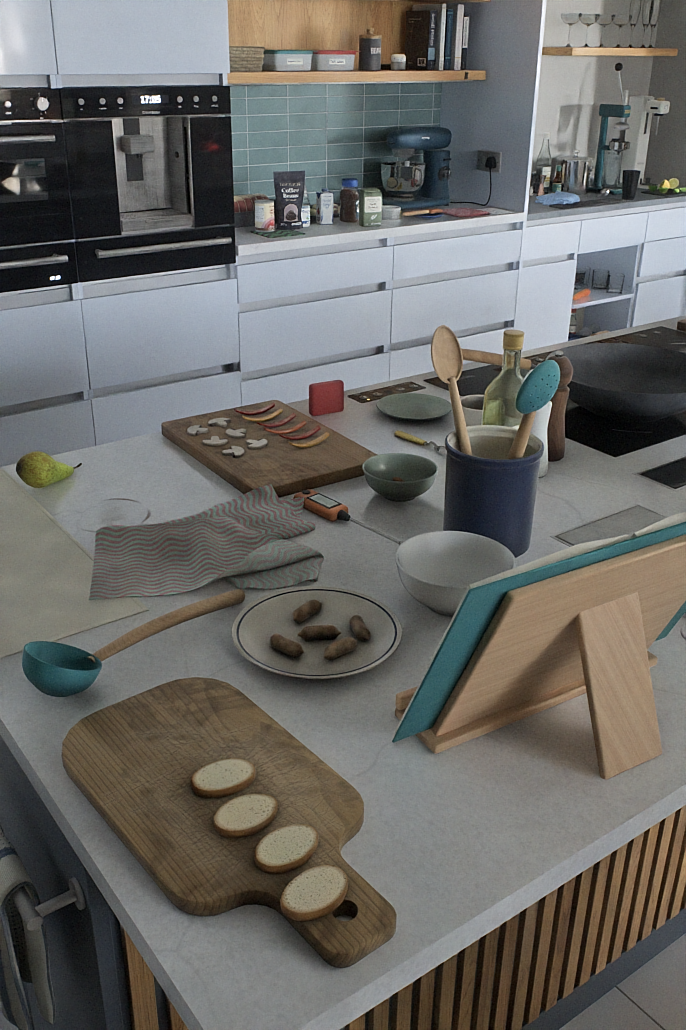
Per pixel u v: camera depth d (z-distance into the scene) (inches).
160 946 30.79
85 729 39.31
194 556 53.09
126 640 44.36
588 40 195.74
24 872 38.98
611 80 203.38
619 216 190.77
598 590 36.27
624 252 201.64
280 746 38.50
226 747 38.41
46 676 40.61
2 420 127.92
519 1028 64.05
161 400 140.75
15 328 124.63
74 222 124.25
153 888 32.89
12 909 43.06
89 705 41.89
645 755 38.69
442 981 55.97
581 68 197.30
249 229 150.75
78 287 128.43
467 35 167.66
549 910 60.61
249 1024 28.38
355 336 157.44
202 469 65.10
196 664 44.73
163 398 140.82
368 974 29.95
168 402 141.54
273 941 31.00
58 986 47.35
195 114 128.56
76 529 56.92
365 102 169.90
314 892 31.45
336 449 66.25
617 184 214.08
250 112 157.96
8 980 42.18
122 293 131.94
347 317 155.13
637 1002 70.30
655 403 69.70
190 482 63.16
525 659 37.93
